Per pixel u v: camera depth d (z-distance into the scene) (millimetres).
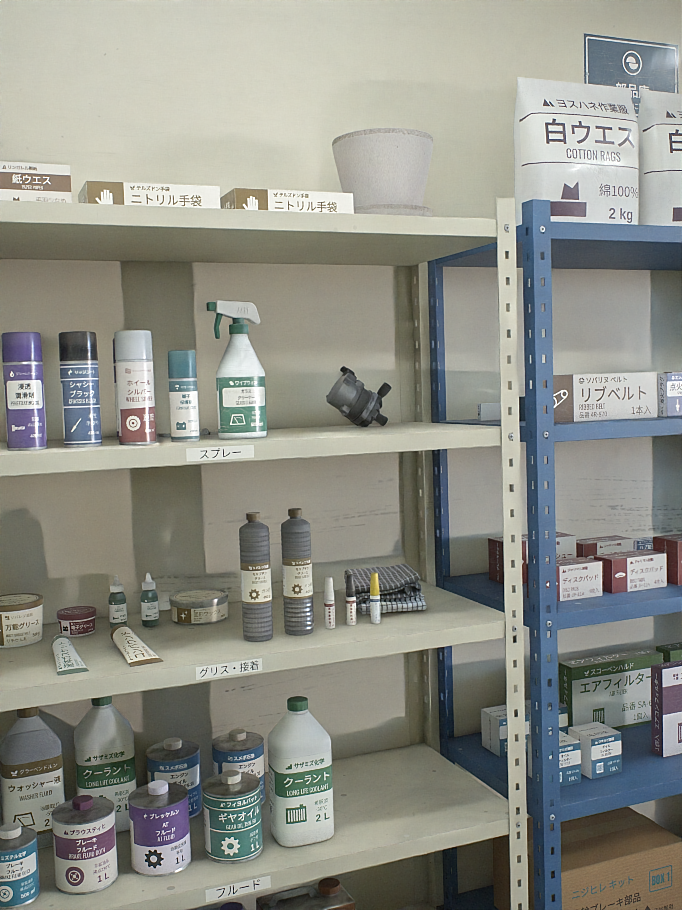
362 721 2308
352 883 2322
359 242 1879
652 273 2553
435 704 2380
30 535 2001
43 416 1668
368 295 2254
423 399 2322
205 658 1721
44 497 2007
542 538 1938
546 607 1951
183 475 2114
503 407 1888
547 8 2391
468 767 2268
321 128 2188
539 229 1896
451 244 1948
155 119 2049
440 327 2327
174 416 1752
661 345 2577
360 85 2218
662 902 2234
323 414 2228
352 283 2237
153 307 2069
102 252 1902
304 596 1850
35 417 1651
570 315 2465
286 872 1774
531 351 1921
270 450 1718
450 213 2322
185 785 1983
